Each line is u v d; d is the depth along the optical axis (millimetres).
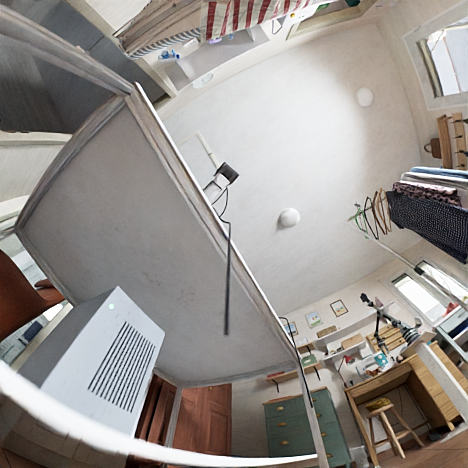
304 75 1607
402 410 916
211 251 582
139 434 652
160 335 432
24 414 291
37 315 693
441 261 1812
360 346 1730
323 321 2490
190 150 2015
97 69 232
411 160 1867
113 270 636
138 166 480
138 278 644
